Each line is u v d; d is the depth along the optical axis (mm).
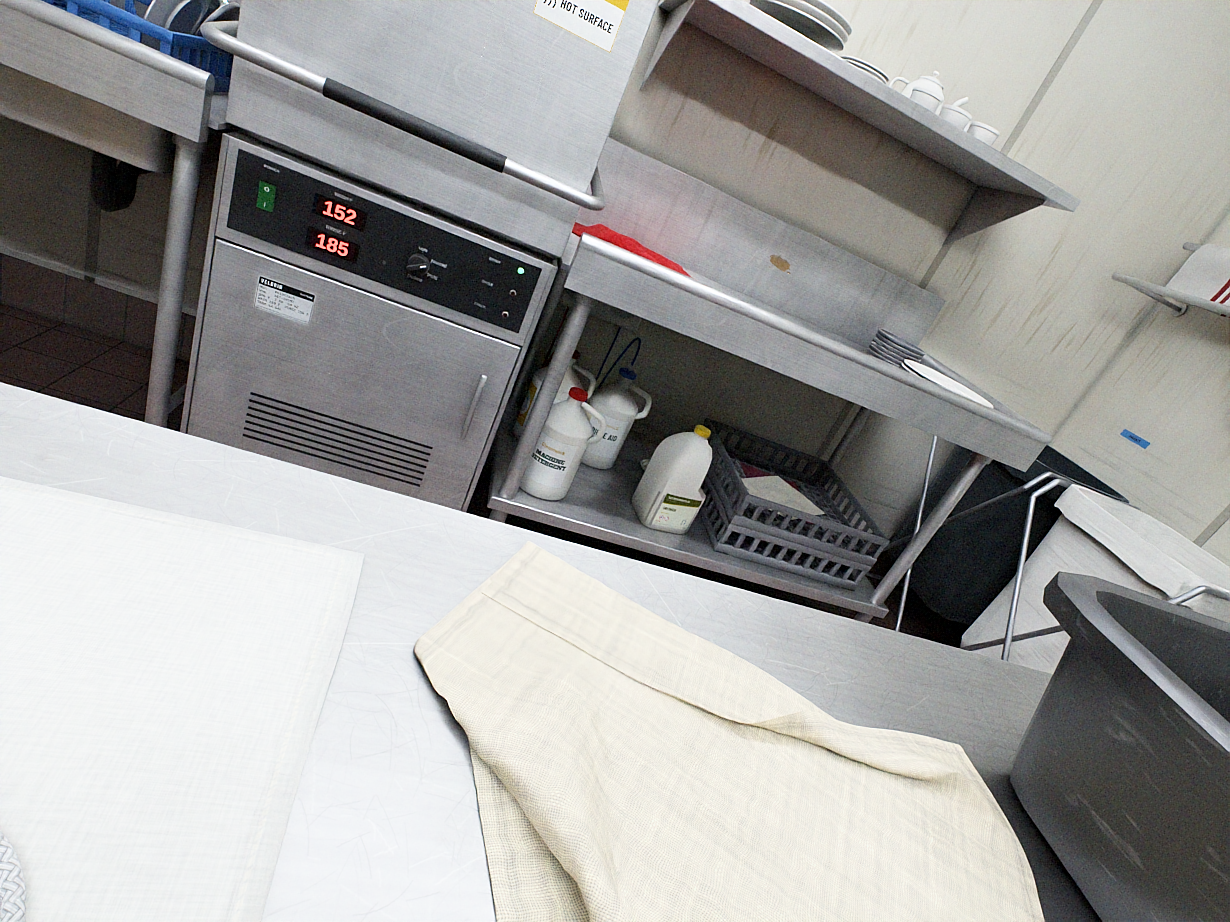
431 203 1291
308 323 1372
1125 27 1947
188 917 181
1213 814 283
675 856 260
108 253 1901
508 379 1489
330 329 1384
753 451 2503
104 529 279
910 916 282
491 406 1515
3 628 227
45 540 262
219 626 262
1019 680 520
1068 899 333
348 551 329
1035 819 365
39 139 1750
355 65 1166
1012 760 419
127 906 178
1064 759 353
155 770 208
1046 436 1704
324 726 248
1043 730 371
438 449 1550
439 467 1574
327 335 1390
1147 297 2394
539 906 223
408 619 312
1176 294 2031
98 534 275
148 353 2026
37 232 1854
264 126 1193
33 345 1829
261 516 329
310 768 233
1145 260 2322
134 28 1166
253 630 267
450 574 351
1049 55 1958
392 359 1433
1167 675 301
